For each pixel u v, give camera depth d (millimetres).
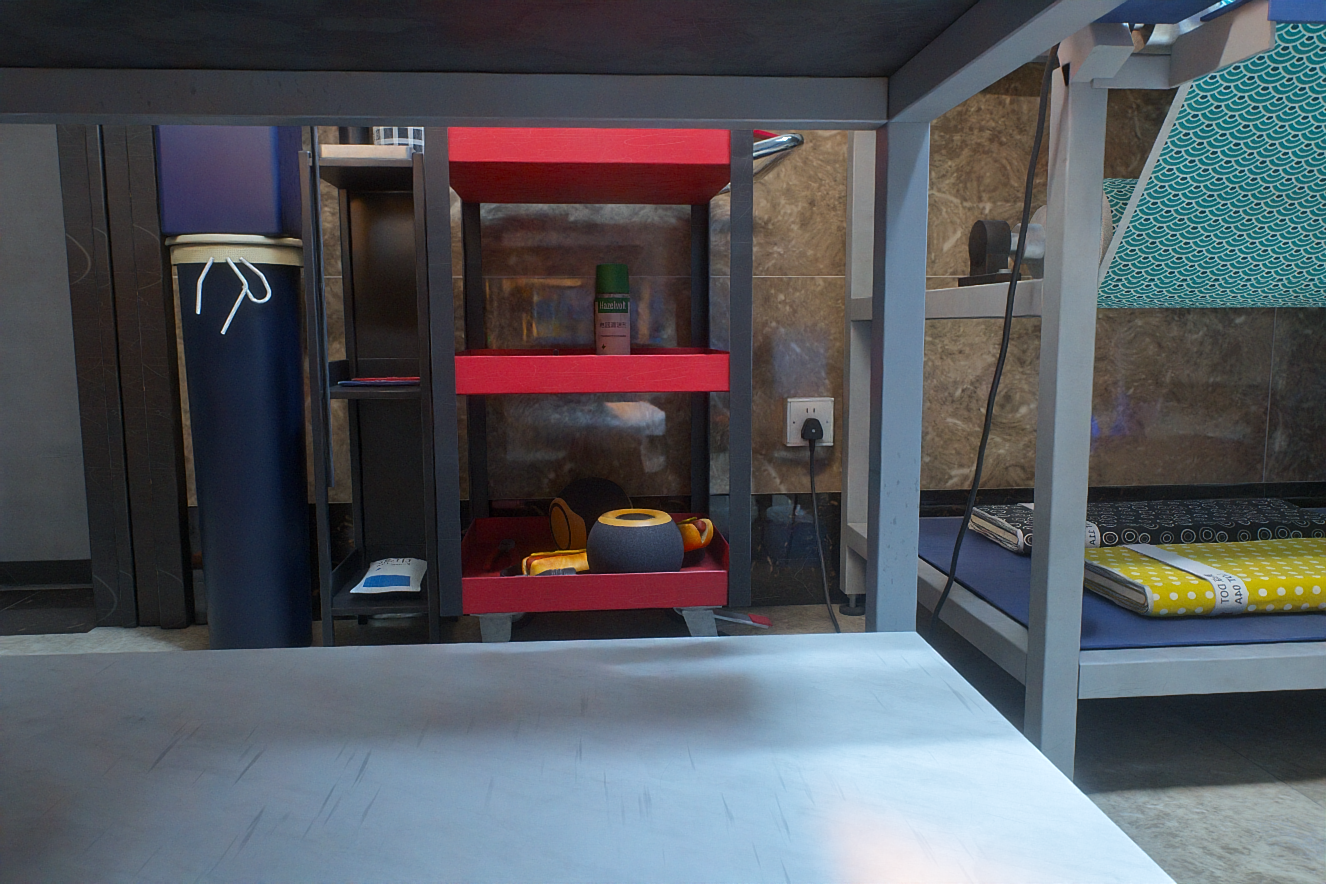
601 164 1232
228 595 1483
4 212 1845
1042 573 997
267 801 594
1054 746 1010
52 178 1845
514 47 757
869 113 855
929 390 1776
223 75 815
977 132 1725
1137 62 924
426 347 1417
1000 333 1775
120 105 813
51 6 655
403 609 1463
